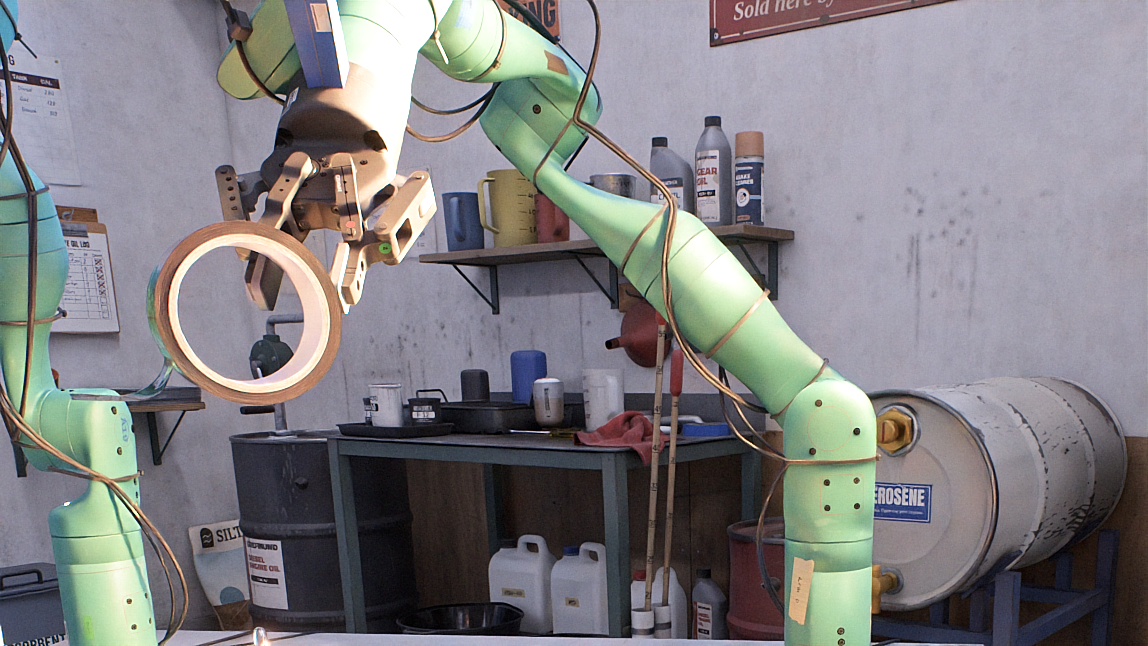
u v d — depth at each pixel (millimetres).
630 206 1137
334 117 720
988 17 2322
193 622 3913
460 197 3055
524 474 3336
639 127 2867
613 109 2902
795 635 1203
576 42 2927
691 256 1126
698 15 2707
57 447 1266
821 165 2600
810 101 2585
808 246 2659
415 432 2763
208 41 3729
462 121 3208
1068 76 2256
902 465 1880
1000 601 1882
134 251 3624
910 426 1842
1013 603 1874
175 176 3698
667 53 2777
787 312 2726
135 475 1327
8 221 1158
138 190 3610
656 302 1159
